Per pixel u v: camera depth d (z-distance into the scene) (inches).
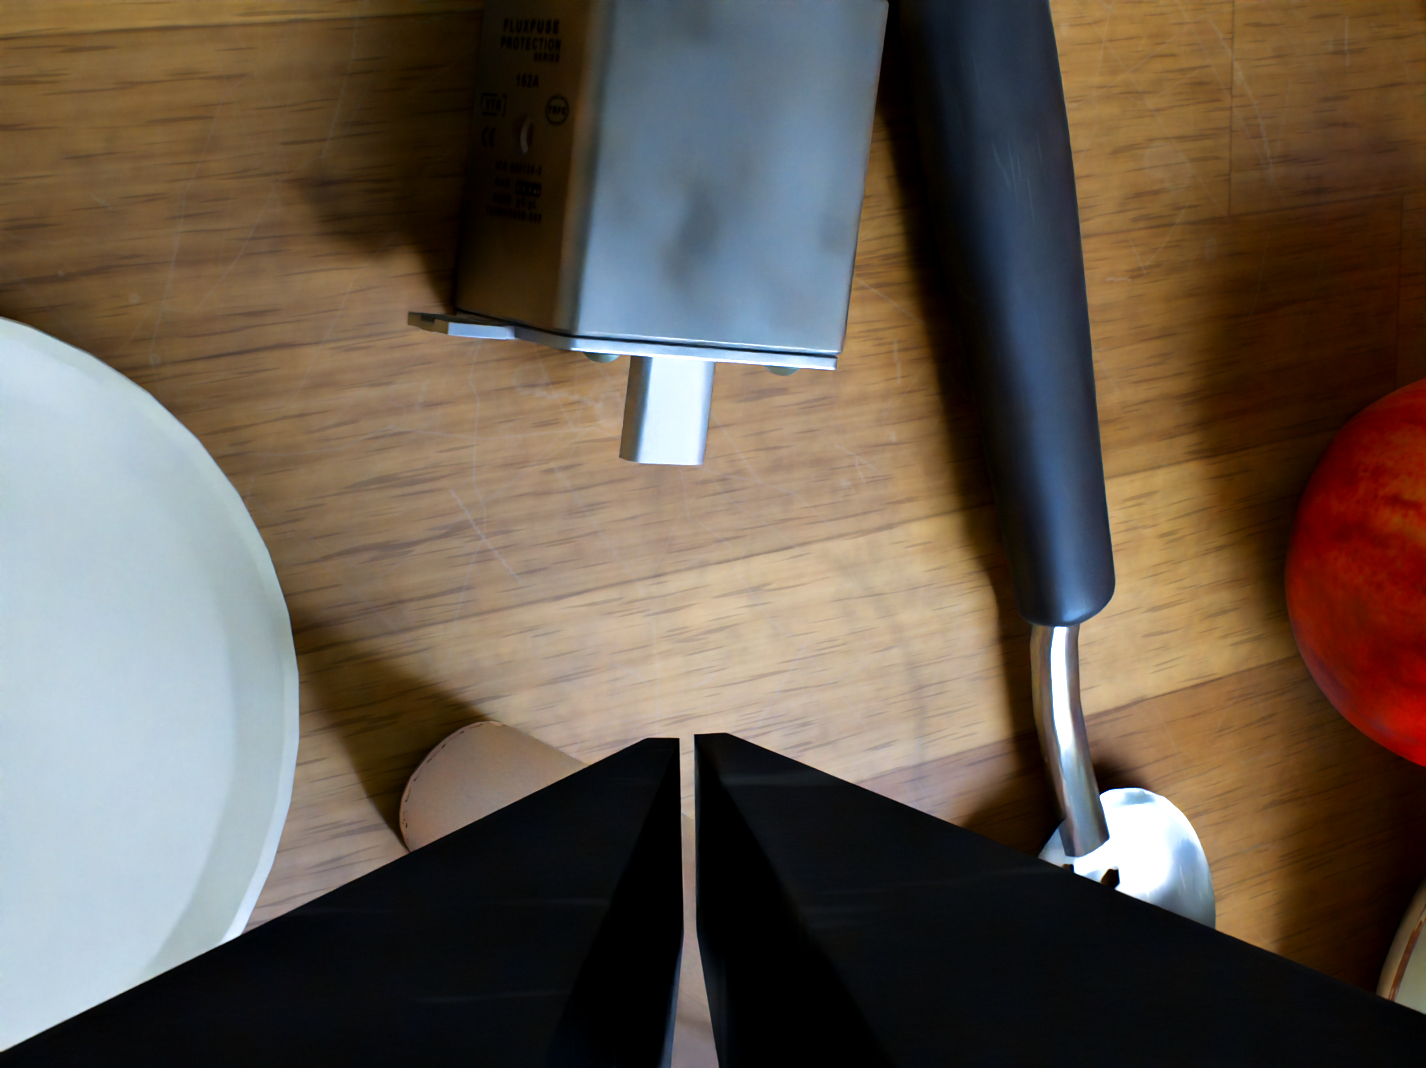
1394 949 16.83
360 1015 2.75
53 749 11.17
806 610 13.97
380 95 11.75
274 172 11.51
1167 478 15.50
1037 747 15.30
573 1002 2.87
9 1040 11.33
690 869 10.67
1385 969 16.86
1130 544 15.42
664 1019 4.03
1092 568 14.35
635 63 11.22
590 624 13.10
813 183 11.96
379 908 3.19
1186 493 15.63
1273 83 15.35
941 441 14.31
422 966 2.94
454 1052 2.63
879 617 14.30
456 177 12.08
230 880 11.79
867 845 3.47
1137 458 15.30
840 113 11.97
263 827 11.81
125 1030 2.70
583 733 13.22
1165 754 16.01
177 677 11.46
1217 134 15.15
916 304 13.99
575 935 3.07
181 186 11.25
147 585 11.28
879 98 13.54
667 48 11.31
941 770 14.85
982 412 13.96
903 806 3.69
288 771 11.82
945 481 14.39
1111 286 14.87
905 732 14.61
